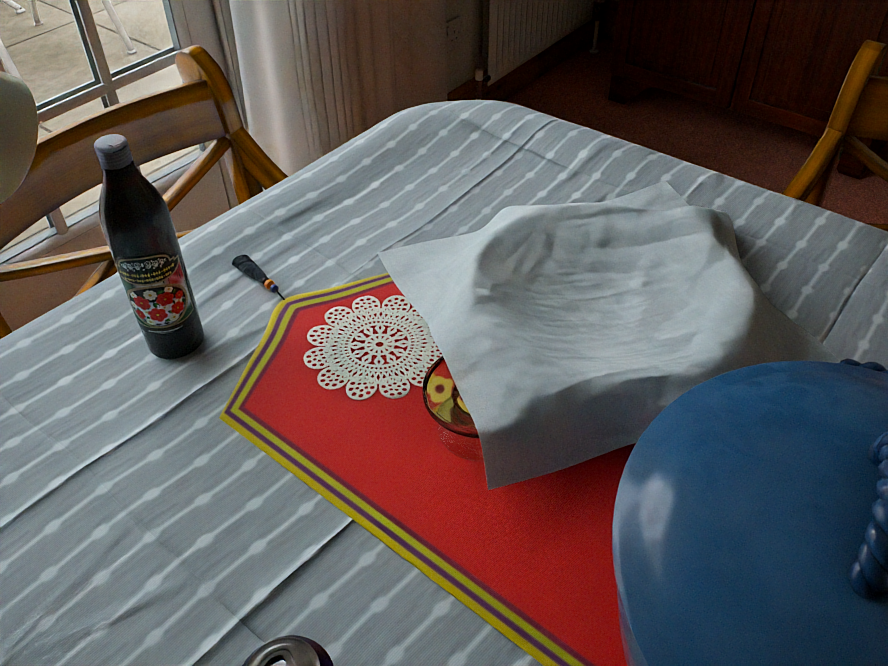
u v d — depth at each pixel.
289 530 0.689
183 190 1.207
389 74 2.148
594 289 0.880
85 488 0.725
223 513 0.703
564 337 0.812
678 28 2.507
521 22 2.615
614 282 0.886
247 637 0.621
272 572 0.661
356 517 0.696
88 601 0.645
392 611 0.634
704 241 0.885
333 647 0.614
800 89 2.375
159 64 1.891
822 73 2.312
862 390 0.595
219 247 0.964
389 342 0.853
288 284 0.928
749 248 0.961
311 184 1.054
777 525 0.503
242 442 0.759
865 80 1.137
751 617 0.468
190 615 0.635
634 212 0.927
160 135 1.164
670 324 0.818
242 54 1.790
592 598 0.638
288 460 0.742
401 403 0.787
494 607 0.634
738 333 0.773
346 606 0.638
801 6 2.249
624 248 0.911
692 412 0.603
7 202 1.023
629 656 0.539
